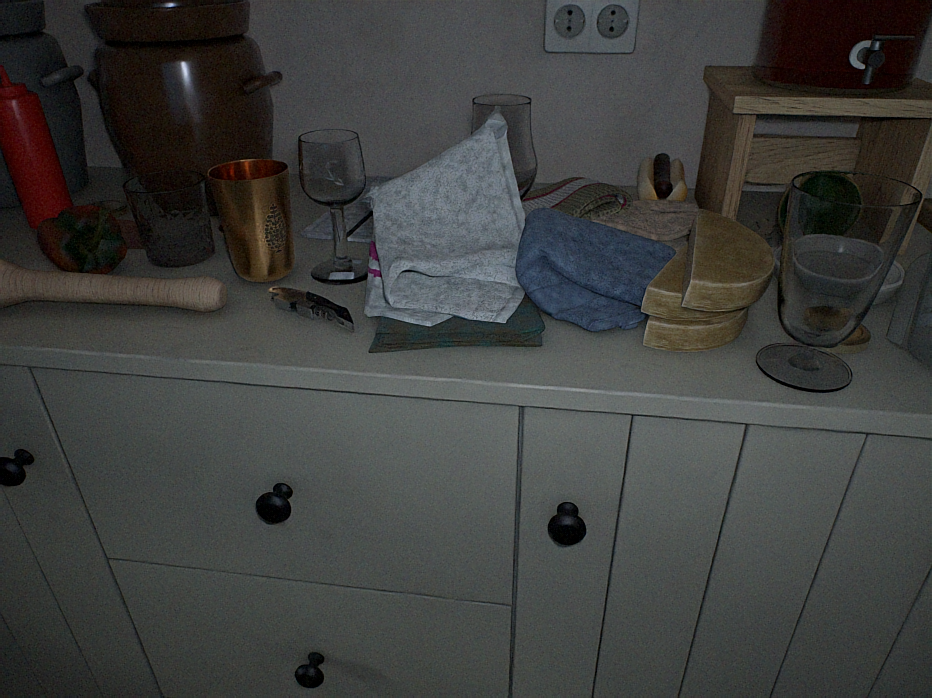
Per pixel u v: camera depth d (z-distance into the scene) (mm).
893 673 669
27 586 810
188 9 763
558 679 752
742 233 602
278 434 626
